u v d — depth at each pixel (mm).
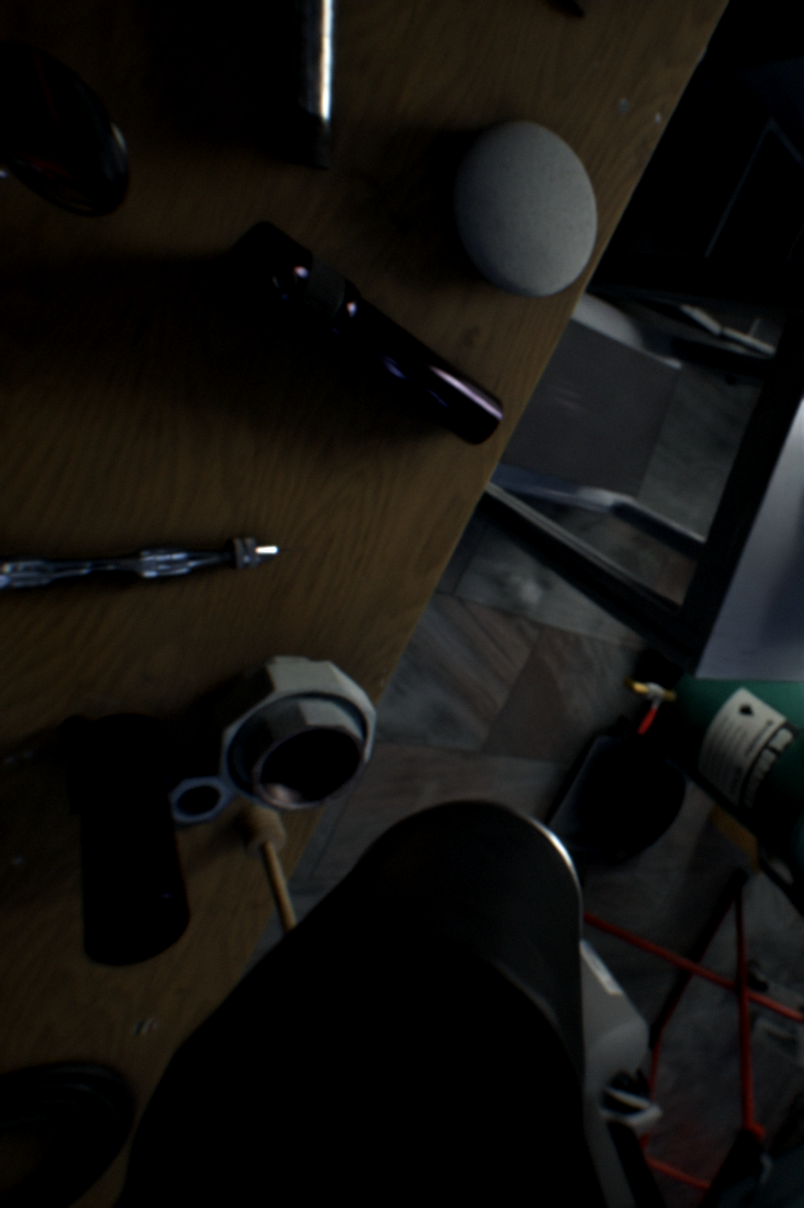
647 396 1258
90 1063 406
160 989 416
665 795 2090
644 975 2491
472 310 382
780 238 1334
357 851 1530
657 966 2525
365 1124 117
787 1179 1579
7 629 308
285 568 371
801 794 1425
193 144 287
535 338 410
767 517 624
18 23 247
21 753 328
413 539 409
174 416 317
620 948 2329
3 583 287
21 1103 384
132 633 338
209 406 323
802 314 608
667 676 1960
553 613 1623
